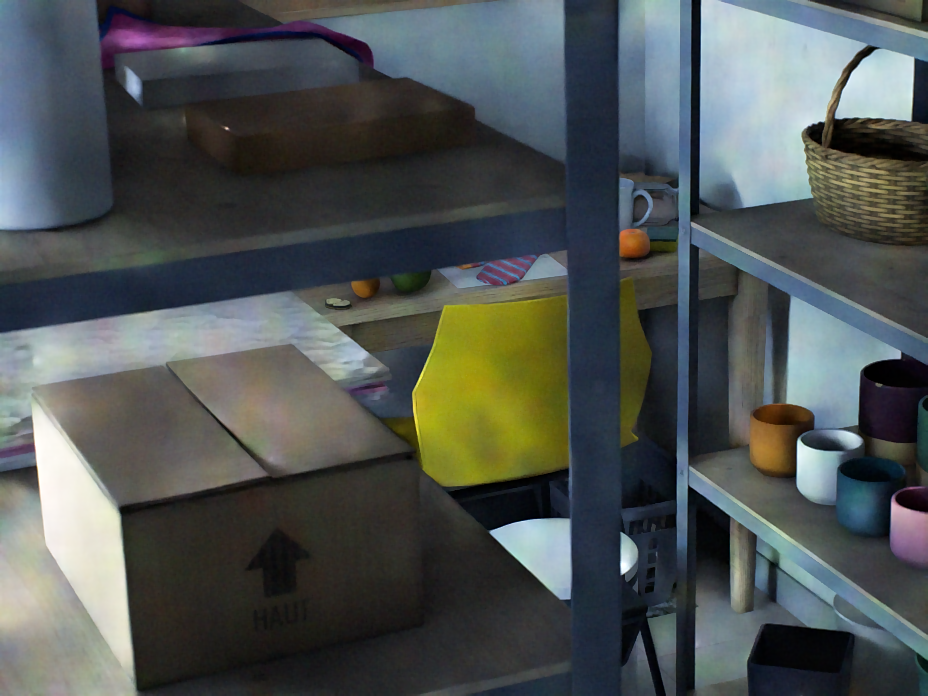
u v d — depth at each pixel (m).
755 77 3.743
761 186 3.784
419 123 1.316
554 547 3.196
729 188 3.898
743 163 3.833
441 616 1.379
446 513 1.541
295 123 1.299
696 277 3.167
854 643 3.283
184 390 1.443
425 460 3.300
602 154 1.210
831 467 3.029
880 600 2.759
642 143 4.197
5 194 1.158
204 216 1.188
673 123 4.070
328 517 1.309
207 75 1.482
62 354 1.824
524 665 1.309
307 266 1.162
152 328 1.886
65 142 1.155
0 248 1.137
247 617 1.307
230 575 1.293
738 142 3.839
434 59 3.966
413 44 3.940
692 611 3.356
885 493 2.914
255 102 1.362
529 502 4.342
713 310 4.034
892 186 2.891
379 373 1.757
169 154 1.336
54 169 1.156
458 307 3.180
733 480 3.164
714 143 3.926
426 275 3.445
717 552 4.162
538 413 3.304
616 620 1.314
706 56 3.903
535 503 4.349
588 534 1.286
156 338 1.859
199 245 1.133
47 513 1.475
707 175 3.972
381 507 1.323
